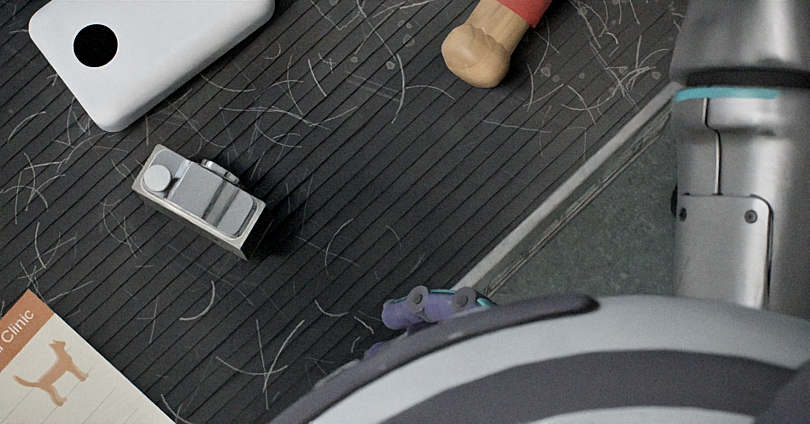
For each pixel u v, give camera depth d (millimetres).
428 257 866
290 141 880
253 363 862
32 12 900
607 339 418
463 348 428
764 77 597
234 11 871
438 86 881
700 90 606
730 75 602
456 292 718
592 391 401
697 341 416
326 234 870
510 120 877
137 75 867
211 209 838
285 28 891
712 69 606
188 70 874
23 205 882
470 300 712
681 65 619
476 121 877
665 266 1647
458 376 417
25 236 880
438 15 889
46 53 877
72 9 875
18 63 895
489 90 879
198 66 877
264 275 868
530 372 409
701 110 605
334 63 886
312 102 883
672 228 1653
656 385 401
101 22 873
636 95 874
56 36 873
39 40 877
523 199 869
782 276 595
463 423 401
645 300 441
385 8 891
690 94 610
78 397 862
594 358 409
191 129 884
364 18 890
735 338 419
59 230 878
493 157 874
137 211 879
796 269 596
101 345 867
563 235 1657
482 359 420
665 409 397
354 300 864
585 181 871
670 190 1659
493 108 877
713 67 604
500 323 433
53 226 880
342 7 892
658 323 424
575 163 871
